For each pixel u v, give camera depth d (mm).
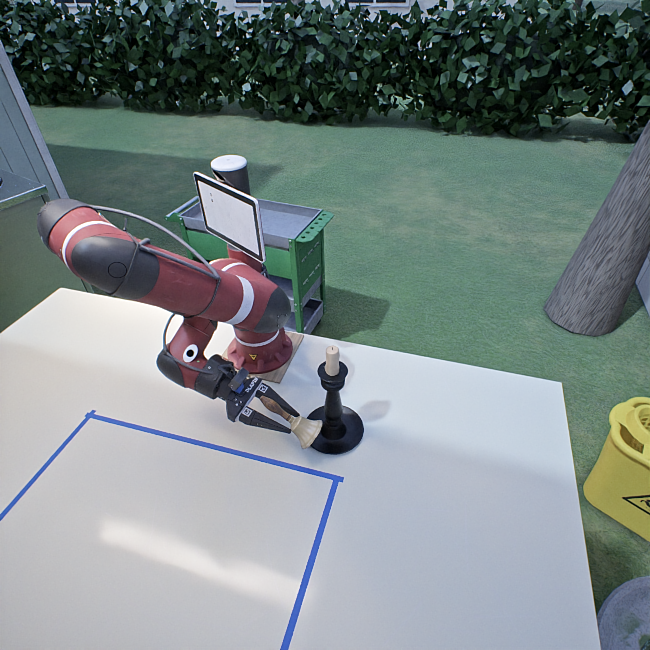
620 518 1746
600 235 2358
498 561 894
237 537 942
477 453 1089
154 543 936
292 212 2378
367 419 1177
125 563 906
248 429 1160
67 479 1057
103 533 955
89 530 960
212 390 1041
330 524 960
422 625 811
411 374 1301
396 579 872
